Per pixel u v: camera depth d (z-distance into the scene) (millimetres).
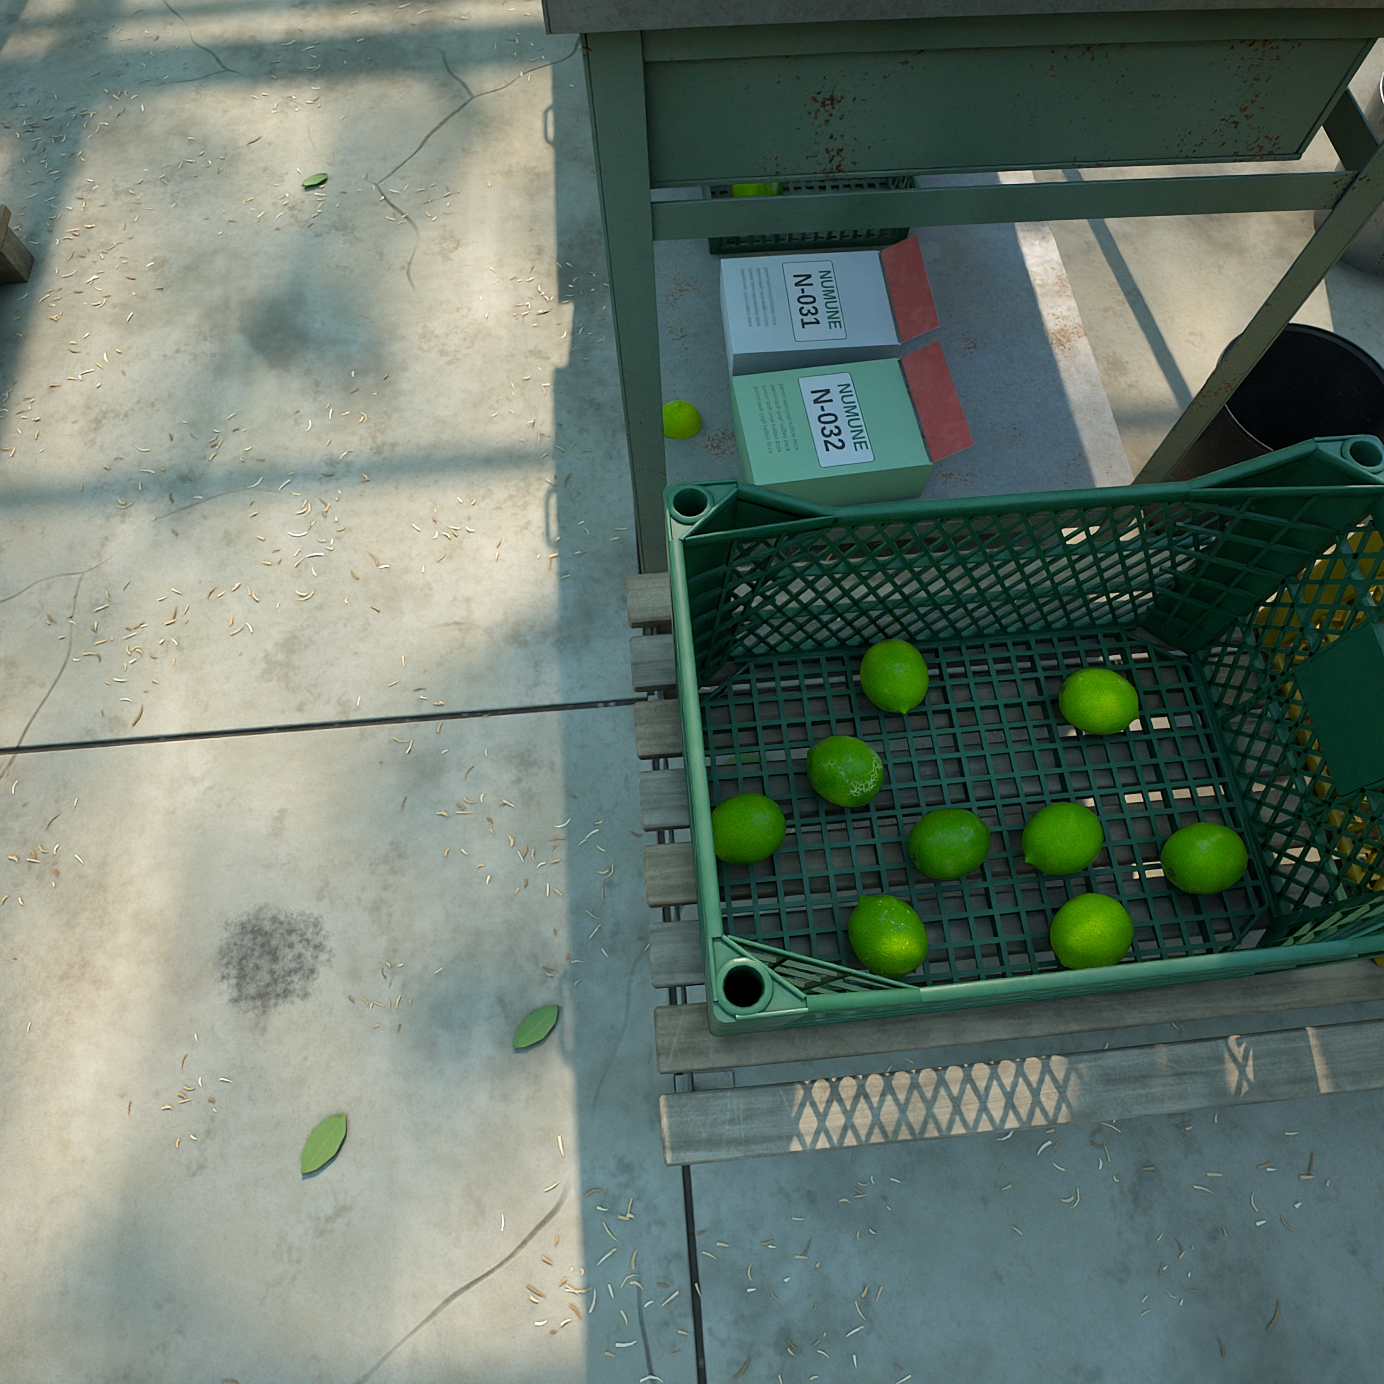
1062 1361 978
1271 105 671
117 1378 962
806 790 859
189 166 1667
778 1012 499
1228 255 1602
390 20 1833
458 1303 994
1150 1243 1021
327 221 1613
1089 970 552
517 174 1661
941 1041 775
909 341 1260
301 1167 1038
